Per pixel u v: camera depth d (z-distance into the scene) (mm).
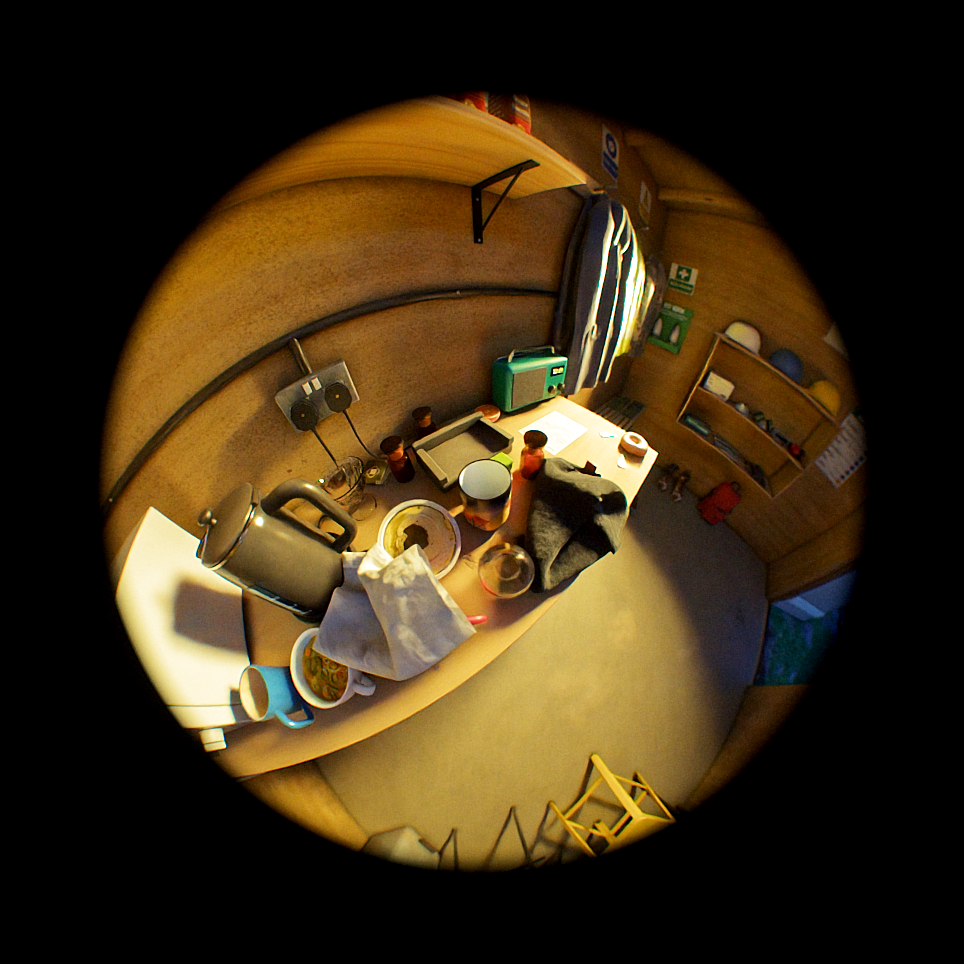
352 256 185
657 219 388
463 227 239
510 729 573
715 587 844
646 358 1229
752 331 398
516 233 295
